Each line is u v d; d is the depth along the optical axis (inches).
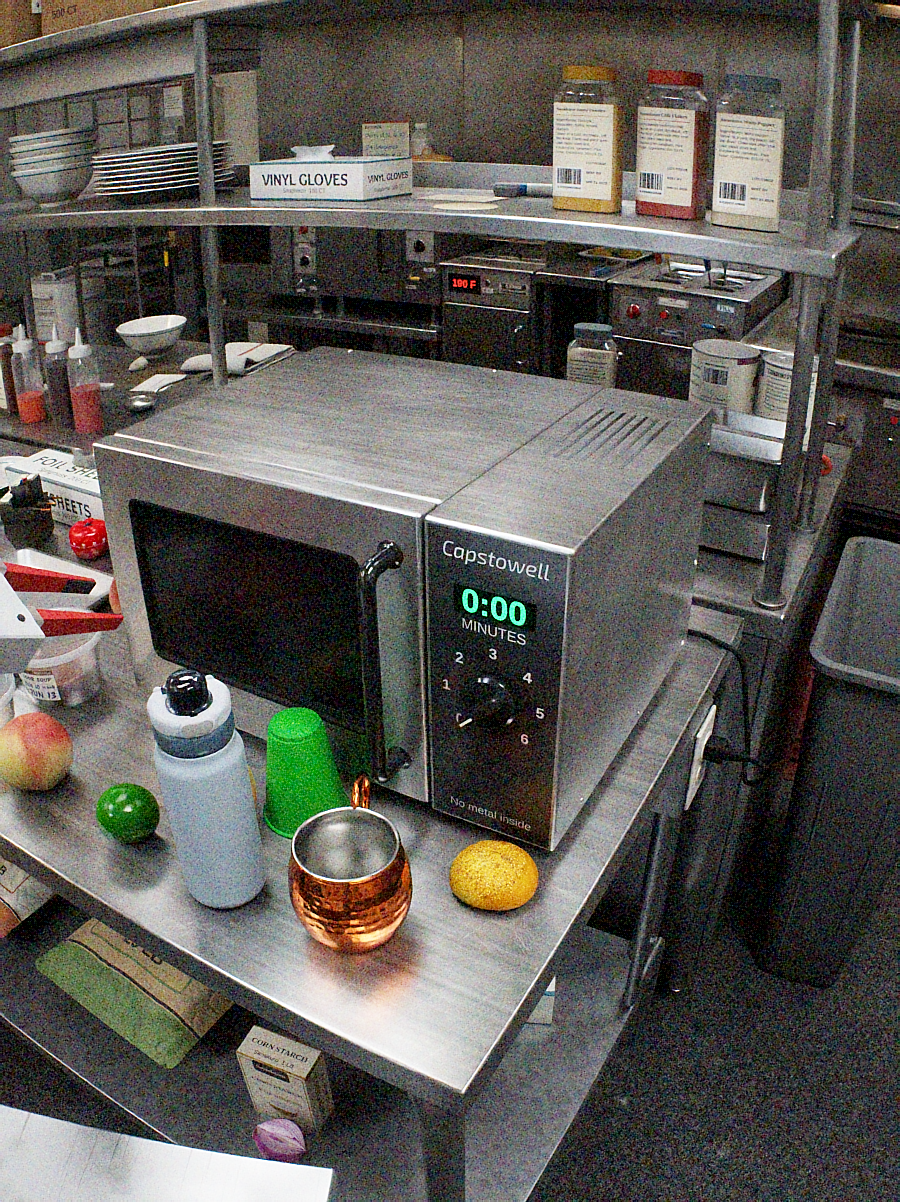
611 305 129.22
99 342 199.78
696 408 37.69
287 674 34.96
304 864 29.88
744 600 48.57
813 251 38.58
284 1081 44.35
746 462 54.80
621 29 136.64
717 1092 58.94
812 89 126.98
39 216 60.74
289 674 34.90
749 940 71.46
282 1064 44.21
